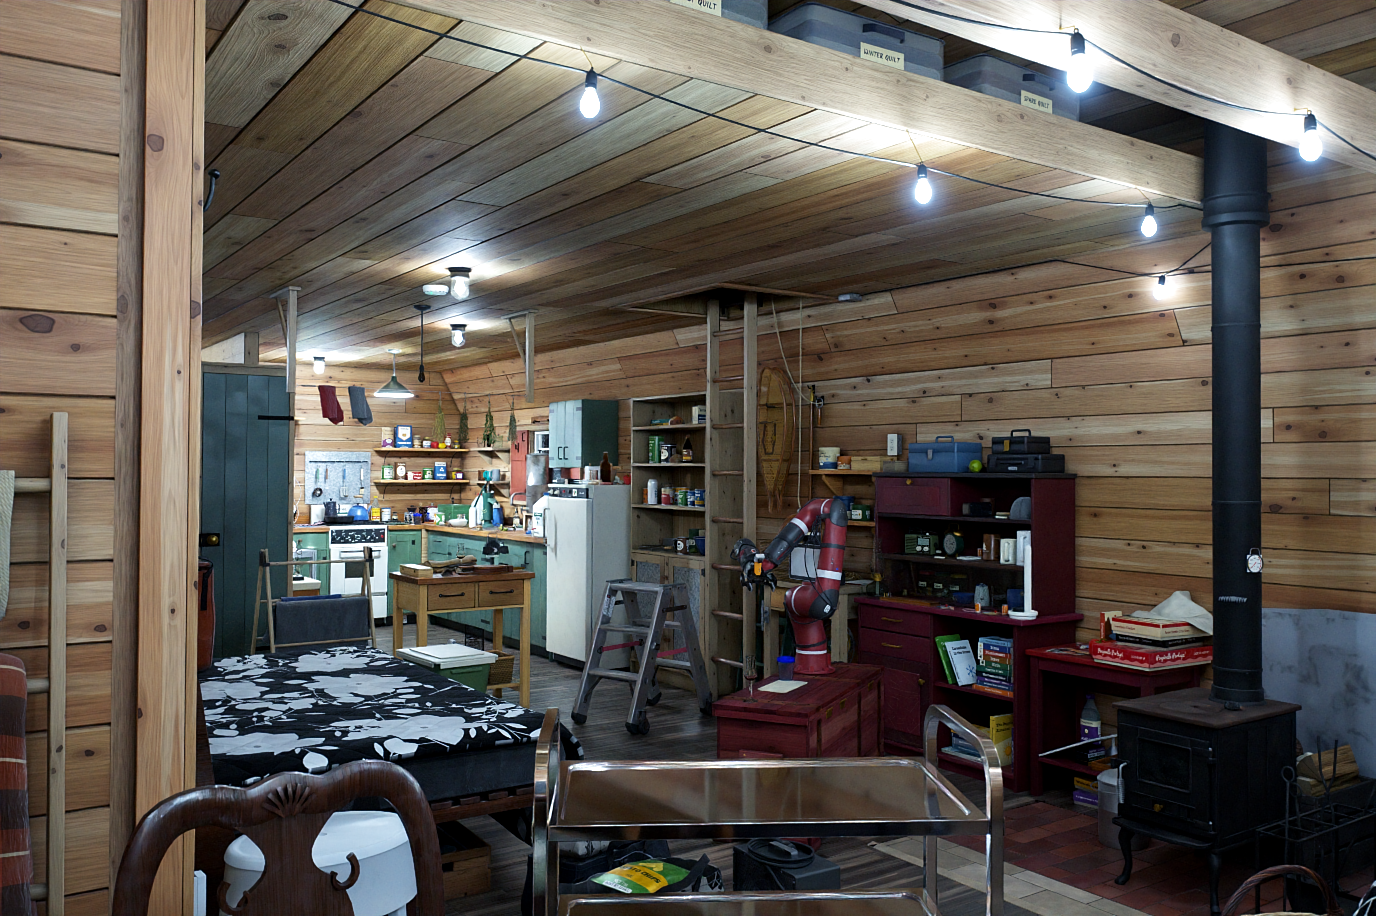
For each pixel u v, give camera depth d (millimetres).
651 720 6228
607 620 6312
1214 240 3849
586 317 6888
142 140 1921
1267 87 2397
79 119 1867
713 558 6699
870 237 4483
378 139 3189
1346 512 4143
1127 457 4897
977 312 5436
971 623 5422
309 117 2987
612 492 7689
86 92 1873
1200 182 3880
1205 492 4598
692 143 3212
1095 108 4169
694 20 2653
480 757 3412
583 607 7583
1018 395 5388
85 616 1863
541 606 8199
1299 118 2473
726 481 6989
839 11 2993
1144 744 3840
